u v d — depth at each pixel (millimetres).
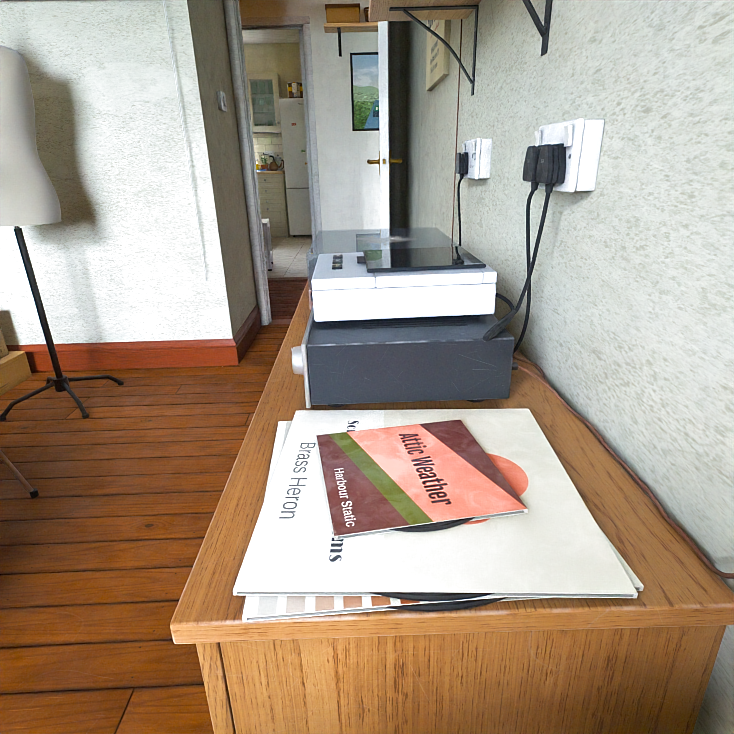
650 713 451
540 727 455
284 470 558
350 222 4561
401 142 3024
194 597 409
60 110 2287
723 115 426
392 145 3019
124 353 2711
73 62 2219
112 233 2492
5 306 2618
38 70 2228
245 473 571
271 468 571
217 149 2535
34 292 2170
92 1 2139
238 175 2970
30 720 1008
